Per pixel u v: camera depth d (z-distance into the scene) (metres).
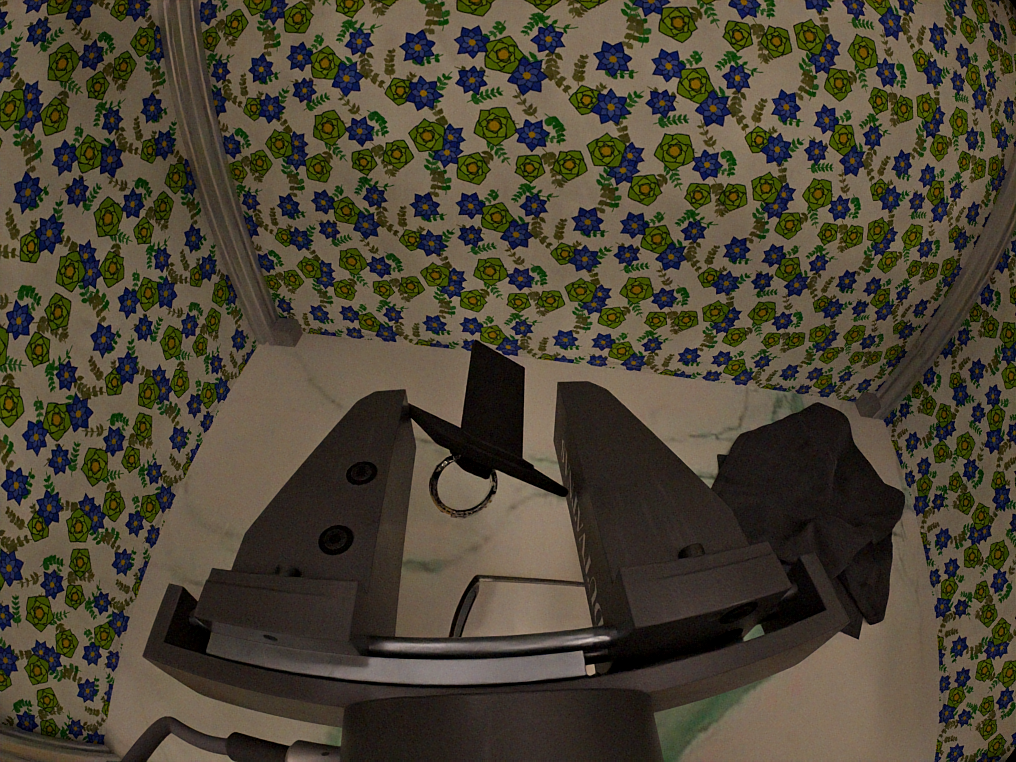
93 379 0.241
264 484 0.378
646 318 0.435
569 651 0.070
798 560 0.073
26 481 0.163
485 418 0.130
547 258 0.397
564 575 0.338
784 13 0.180
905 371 0.397
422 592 0.324
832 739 0.201
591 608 0.092
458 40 0.251
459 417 0.444
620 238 0.369
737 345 0.441
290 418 0.432
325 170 0.346
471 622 0.309
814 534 0.323
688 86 0.252
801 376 0.459
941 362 0.339
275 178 0.353
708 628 0.067
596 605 0.086
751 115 0.255
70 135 0.157
